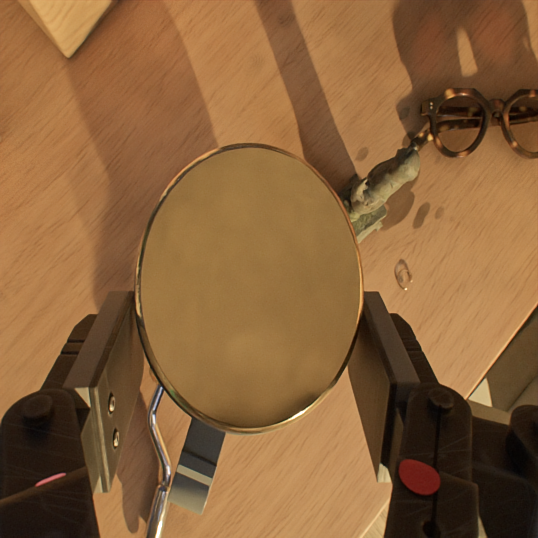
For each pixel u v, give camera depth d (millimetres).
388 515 62
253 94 367
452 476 69
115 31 357
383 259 371
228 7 369
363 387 117
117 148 352
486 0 396
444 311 374
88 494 63
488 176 386
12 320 335
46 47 350
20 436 77
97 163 349
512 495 84
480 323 377
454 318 375
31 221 341
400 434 93
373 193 278
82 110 350
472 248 380
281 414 104
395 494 65
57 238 342
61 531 58
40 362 335
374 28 383
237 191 107
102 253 345
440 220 379
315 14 377
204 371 103
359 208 296
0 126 343
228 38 367
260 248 106
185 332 103
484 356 375
